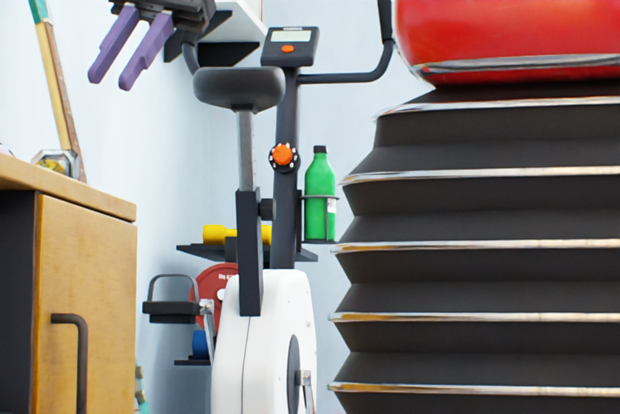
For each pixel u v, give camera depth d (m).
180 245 4.115
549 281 1.897
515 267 1.902
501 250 1.899
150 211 4.023
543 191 1.900
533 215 1.906
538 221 1.900
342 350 4.650
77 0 3.383
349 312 1.968
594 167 1.870
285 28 3.837
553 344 1.883
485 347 1.910
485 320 1.891
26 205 1.668
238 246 3.229
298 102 3.751
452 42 1.917
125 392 2.004
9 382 1.654
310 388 3.385
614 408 1.850
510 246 1.888
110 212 1.945
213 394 3.179
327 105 4.718
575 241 1.866
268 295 3.287
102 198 1.907
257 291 3.243
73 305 1.779
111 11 2.142
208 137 4.739
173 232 4.279
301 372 3.373
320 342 4.660
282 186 3.690
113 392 1.947
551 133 1.919
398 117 1.987
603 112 1.897
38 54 3.117
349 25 4.730
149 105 4.014
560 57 1.887
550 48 1.886
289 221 3.671
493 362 1.904
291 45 3.770
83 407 1.684
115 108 3.689
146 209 3.982
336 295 4.666
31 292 1.660
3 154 1.552
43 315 1.670
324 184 3.682
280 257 3.647
